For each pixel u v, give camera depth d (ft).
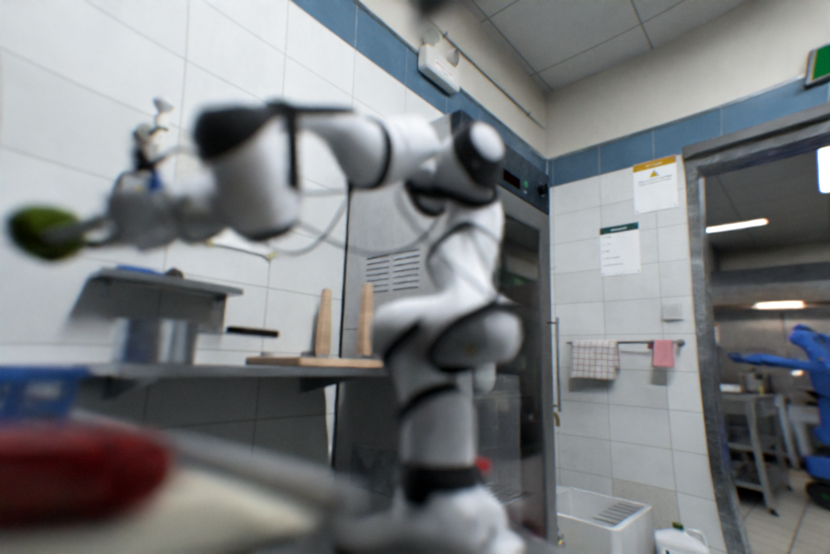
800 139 7.451
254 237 1.963
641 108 9.029
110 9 3.866
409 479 2.114
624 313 8.652
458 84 7.320
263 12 4.901
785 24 7.952
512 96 9.049
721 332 22.730
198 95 4.281
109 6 3.866
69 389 1.825
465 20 8.055
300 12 5.274
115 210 1.890
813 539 11.141
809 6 7.861
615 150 9.215
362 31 6.020
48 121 3.479
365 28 6.068
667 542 7.178
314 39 5.393
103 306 3.576
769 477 13.678
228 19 4.590
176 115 4.114
